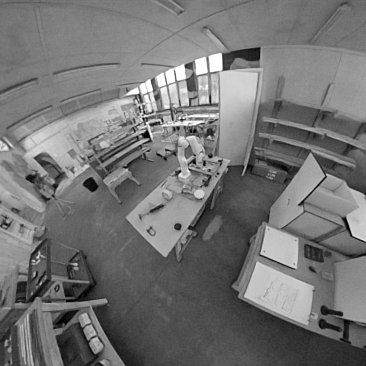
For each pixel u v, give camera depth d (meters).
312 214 0.521
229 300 0.786
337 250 0.454
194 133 4.774
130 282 1.035
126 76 2.841
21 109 0.977
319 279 0.381
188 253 1.267
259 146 1.965
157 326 0.660
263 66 0.966
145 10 0.525
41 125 3.075
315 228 0.554
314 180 0.494
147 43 1.316
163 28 0.959
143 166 3.157
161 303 0.849
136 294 0.925
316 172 0.486
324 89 0.634
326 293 0.292
